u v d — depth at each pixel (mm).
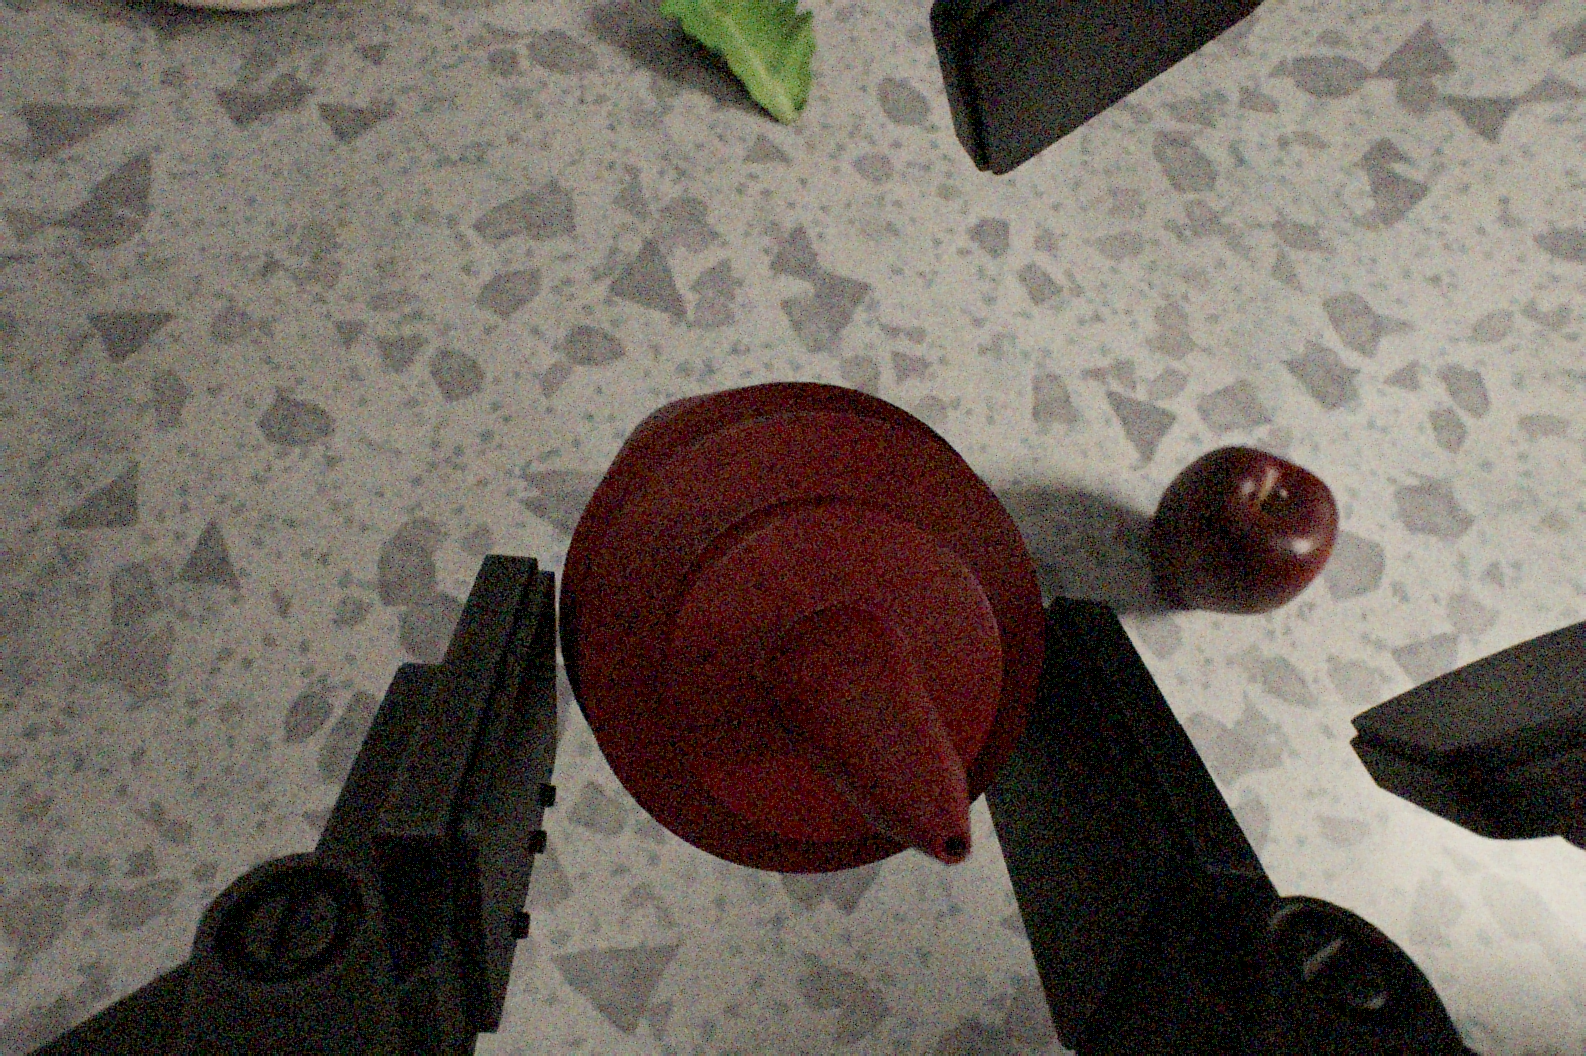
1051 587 485
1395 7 660
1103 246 572
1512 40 646
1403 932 427
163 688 446
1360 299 565
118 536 475
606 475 104
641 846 428
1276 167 604
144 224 549
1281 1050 63
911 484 91
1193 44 111
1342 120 622
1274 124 618
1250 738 459
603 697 91
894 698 65
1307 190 597
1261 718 463
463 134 585
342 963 61
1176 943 76
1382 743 91
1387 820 446
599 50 617
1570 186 601
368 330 527
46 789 427
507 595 92
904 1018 406
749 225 567
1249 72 636
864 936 418
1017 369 535
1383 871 437
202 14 614
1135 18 100
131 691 445
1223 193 593
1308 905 73
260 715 444
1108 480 510
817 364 531
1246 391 536
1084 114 114
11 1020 394
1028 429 520
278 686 449
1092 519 501
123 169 564
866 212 574
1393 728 89
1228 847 74
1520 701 79
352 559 475
